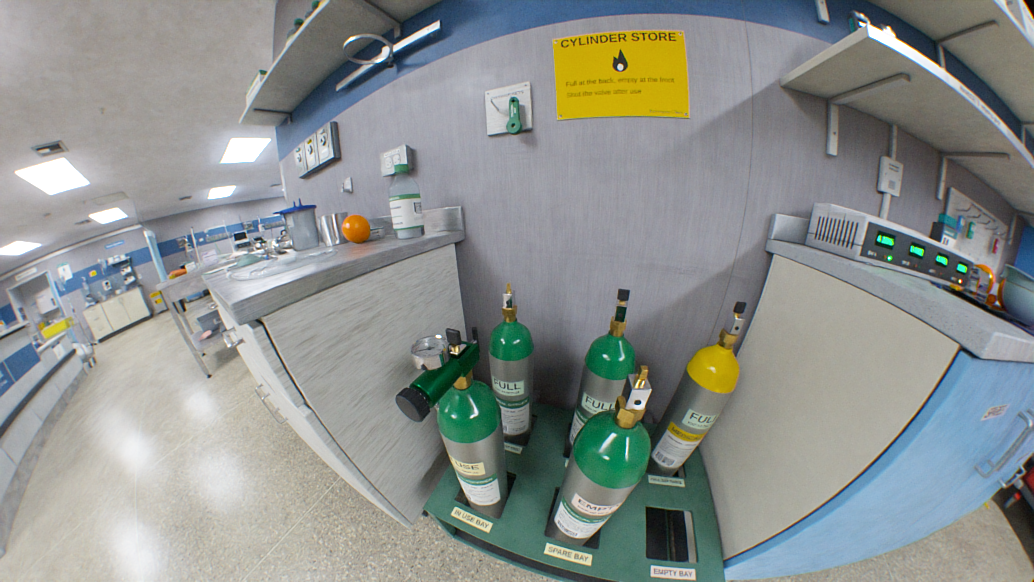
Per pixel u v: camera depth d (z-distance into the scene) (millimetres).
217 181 2773
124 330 1804
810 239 266
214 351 1469
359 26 395
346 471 350
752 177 316
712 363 328
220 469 558
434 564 455
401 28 435
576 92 394
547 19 334
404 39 427
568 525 314
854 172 177
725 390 309
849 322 144
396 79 518
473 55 427
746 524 224
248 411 916
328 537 473
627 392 214
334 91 606
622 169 432
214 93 915
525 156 500
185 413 759
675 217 424
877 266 137
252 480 574
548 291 621
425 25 417
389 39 463
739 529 233
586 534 310
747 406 351
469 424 291
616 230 490
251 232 5040
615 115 386
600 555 301
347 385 339
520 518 396
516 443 604
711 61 254
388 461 427
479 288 705
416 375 516
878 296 99
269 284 236
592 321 603
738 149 308
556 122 441
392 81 524
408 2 353
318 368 289
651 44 287
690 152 357
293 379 258
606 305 570
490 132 494
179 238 3156
